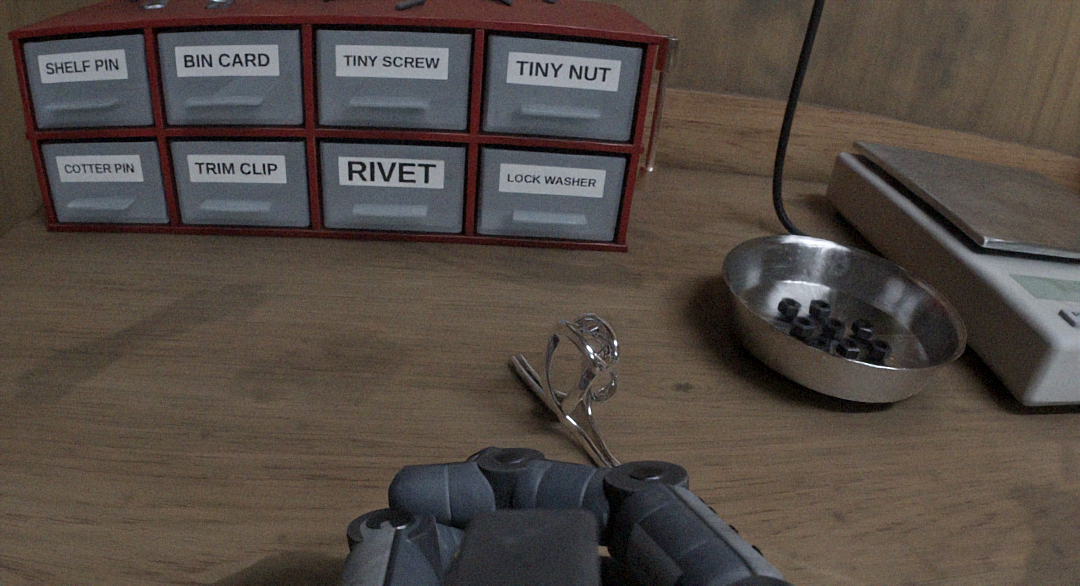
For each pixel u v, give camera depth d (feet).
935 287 1.390
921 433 1.070
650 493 0.410
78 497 0.798
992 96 2.069
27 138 1.307
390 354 1.152
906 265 1.507
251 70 1.279
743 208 1.883
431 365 1.136
